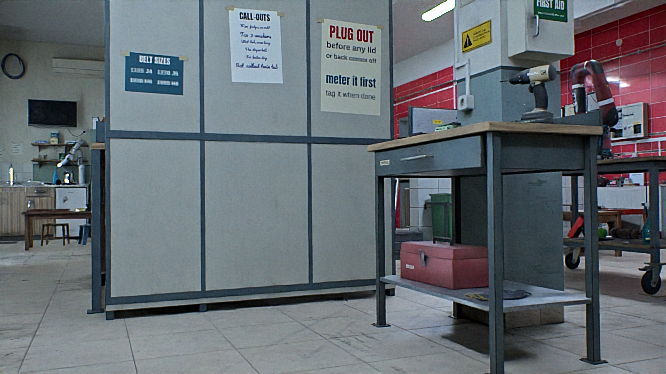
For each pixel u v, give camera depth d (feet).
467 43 9.628
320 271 11.248
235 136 10.648
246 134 10.730
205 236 10.418
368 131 11.702
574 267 15.847
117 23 9.919
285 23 11.074
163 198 10.153
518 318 8.896
